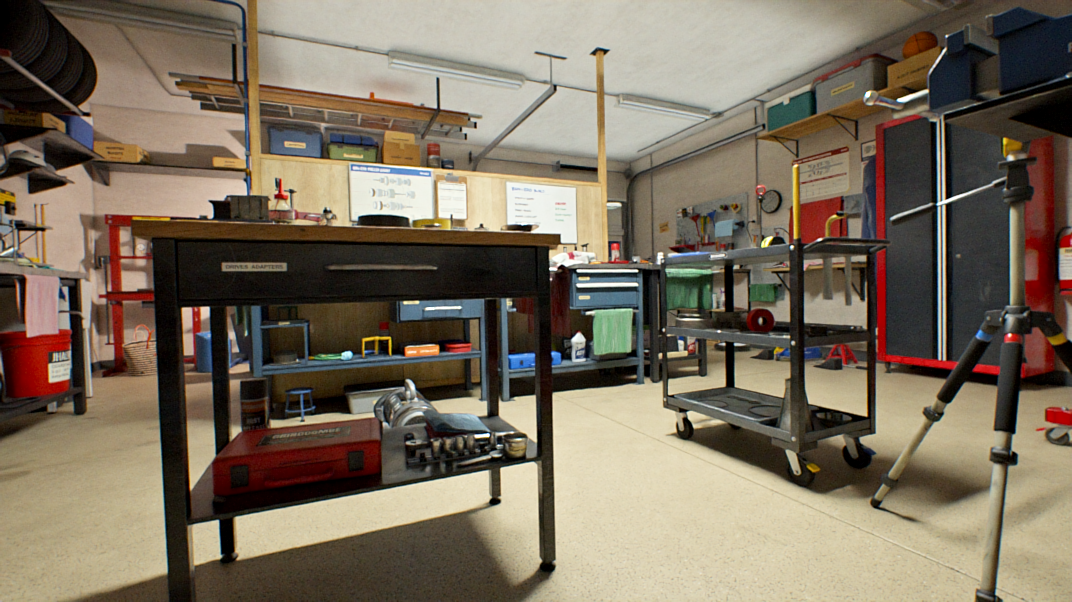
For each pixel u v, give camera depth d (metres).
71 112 3.319
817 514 1.434
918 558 1.185
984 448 1.953
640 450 2.051
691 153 6.073
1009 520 1.357
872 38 3.791
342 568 1.207
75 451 2.175
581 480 1.742
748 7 3.346
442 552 1.275
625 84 4.589
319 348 3.053
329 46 3.749
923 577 1.107
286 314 2.970
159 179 4.928
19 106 3.120
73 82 3.095
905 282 3.499
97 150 4.438
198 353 4.427
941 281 3.290
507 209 3.577
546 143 6.387
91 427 2.586
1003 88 0.425
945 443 2.030
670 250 6.631
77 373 2.861
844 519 1.398
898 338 3.555
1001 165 1.050
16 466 1.983
